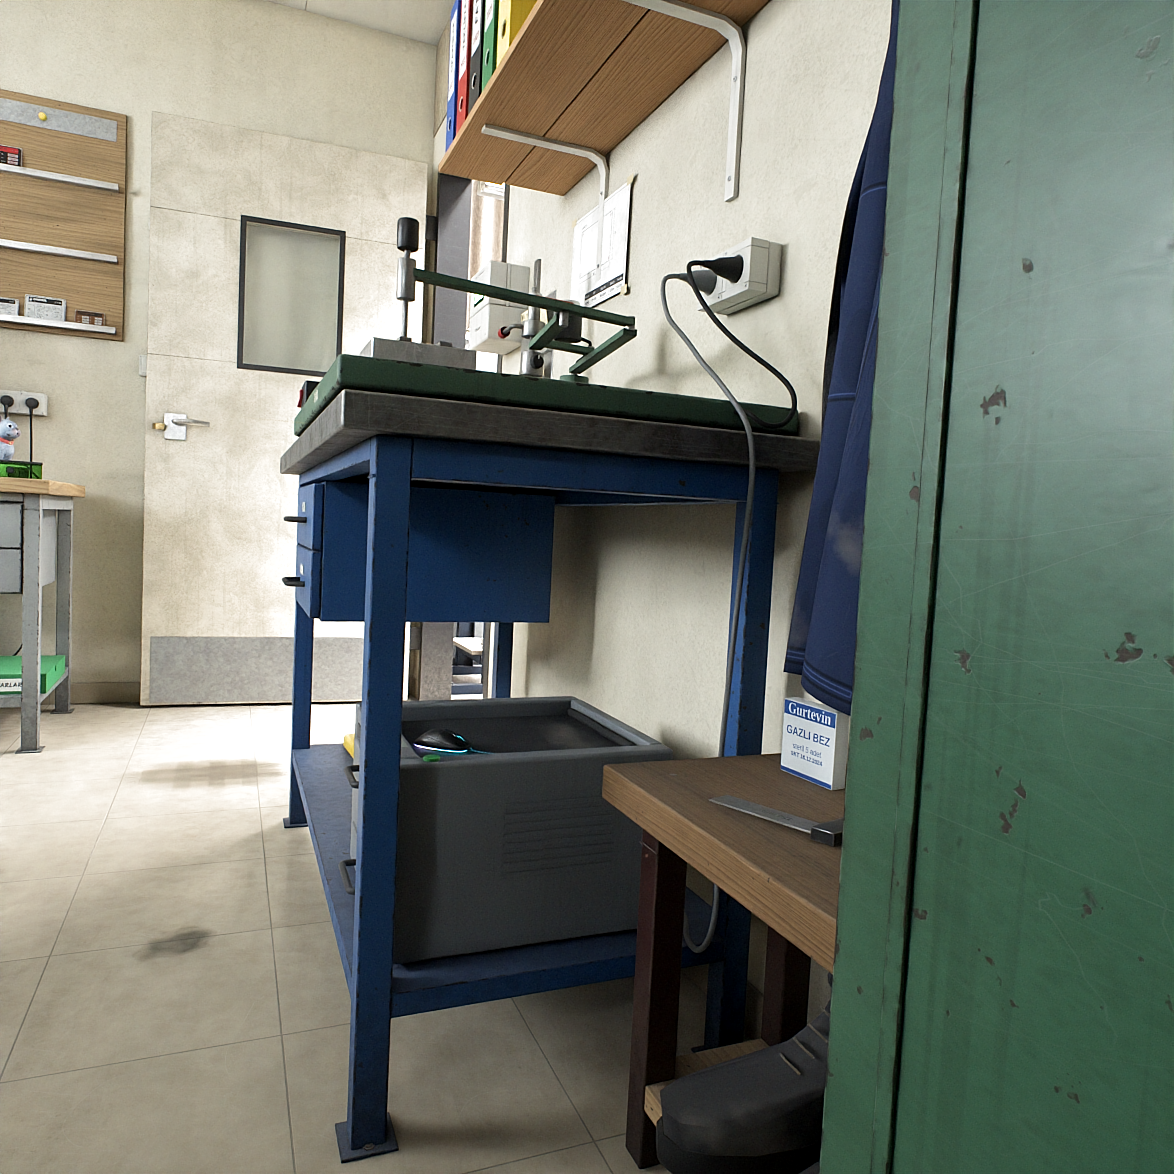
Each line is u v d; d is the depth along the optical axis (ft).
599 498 5.175
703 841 2.561
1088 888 0.714
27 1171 3.037
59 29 9.596
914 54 0.922
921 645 0.884
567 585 6.435
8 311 9.541
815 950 2.068
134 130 9.943
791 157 3.950
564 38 4.534
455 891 3.450
